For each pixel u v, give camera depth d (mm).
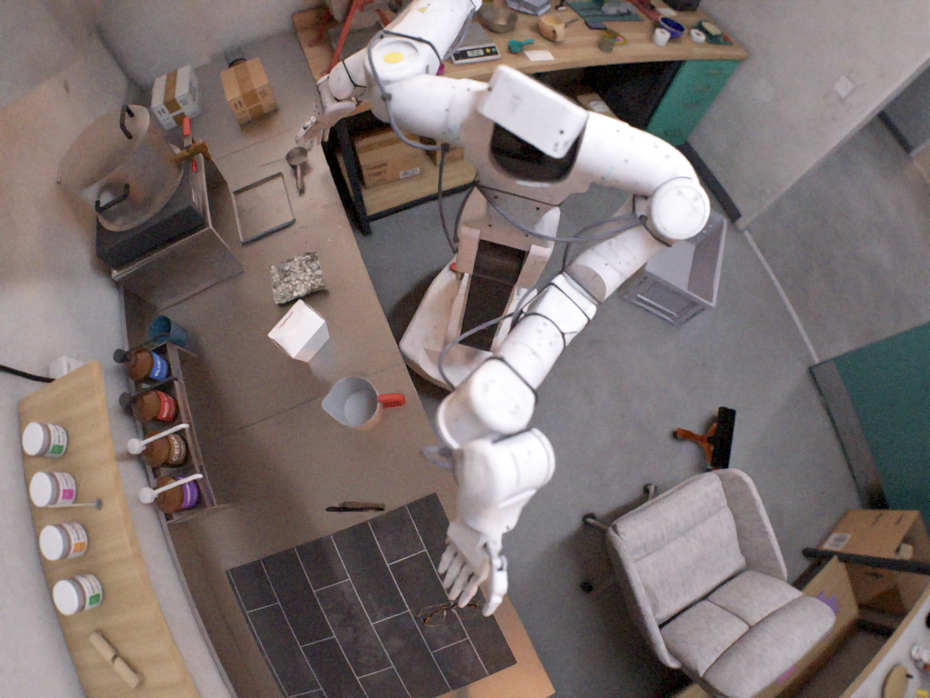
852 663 1172
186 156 762
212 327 955
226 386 914
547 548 1678
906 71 937
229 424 888
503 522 454
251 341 952
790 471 1836
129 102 1093
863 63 1087
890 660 751
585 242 2144
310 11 1283
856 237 2433
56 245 642
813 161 1570
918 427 1355
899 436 1476
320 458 884
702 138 2226
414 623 786
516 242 815
